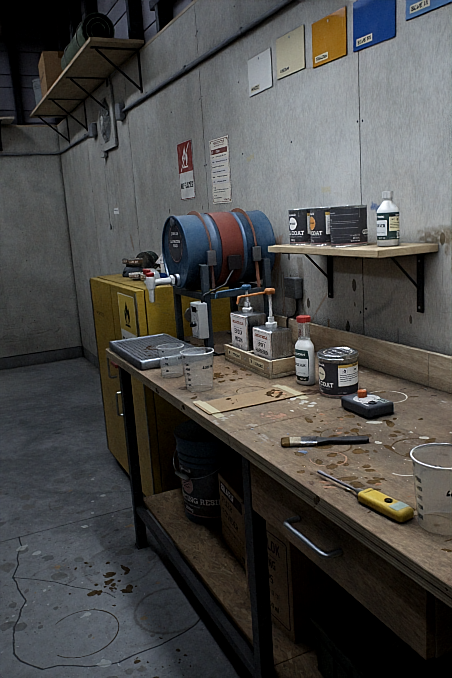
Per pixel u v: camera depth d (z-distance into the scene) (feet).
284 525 4.007
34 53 19.754
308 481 3.837
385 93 5.810
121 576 8.080
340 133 6.523
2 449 13.049
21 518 9.885
